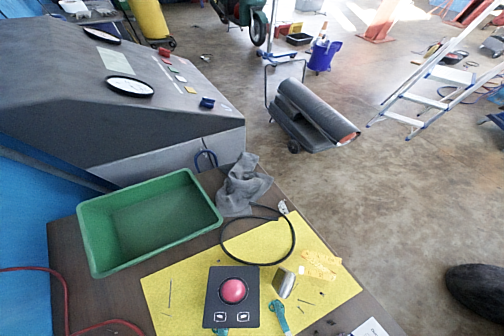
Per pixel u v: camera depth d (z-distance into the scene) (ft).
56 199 1.691
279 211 1.545
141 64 1.717
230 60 8.581
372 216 4.408
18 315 0.998
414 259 3.889
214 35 10.158
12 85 1.021
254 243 1.411
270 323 1.142
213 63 8.346
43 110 1.010
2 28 1.434
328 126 4.200
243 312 1.063
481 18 3.651
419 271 3.760
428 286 3.612
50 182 1.742
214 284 1.136
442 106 4.882
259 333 1.113
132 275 1.265
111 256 1.205
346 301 1.234
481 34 12.220
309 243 1.429
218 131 1.839
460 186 5.030
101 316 1.134
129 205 1.527
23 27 1.462
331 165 5.250
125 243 1.369
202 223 1.481
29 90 1.002
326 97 7.194
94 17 4.249
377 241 4.072
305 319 1.161
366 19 12.947
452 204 4.695
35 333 1.020
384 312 1.209
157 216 1.497
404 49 10.222
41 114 1.024
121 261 1.256
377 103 7.115
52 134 1.154
